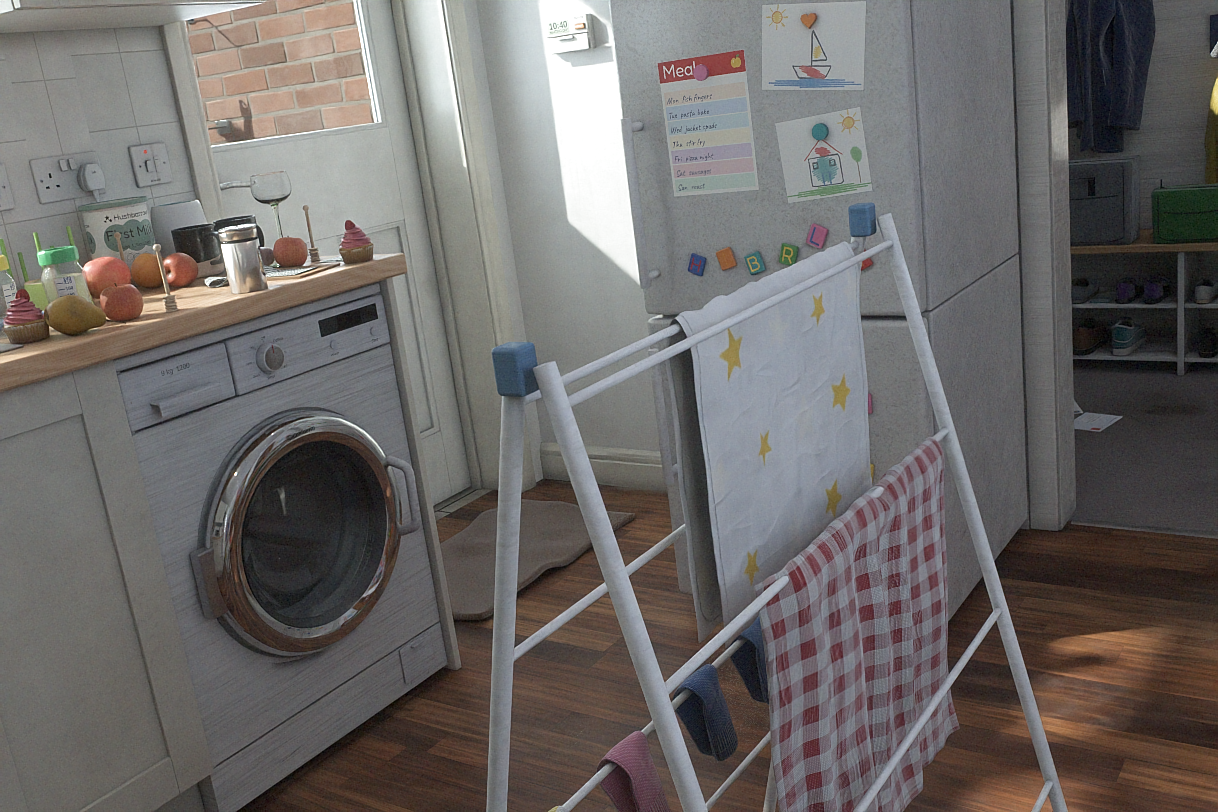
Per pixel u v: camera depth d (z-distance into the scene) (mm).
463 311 3505
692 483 1027
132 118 2468
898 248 1240
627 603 787
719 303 1014
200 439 1988
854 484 1259
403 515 2397
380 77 3285
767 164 2239
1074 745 1989
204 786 2061
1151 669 2187
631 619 788
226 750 2063
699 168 2322
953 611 2406
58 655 1786
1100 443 3372
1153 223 3800
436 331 3522
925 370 1259
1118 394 3782
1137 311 4212
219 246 2328
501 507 822
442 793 2089
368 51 3259
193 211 2413
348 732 2303
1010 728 2061
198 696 2009
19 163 2275
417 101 3357
